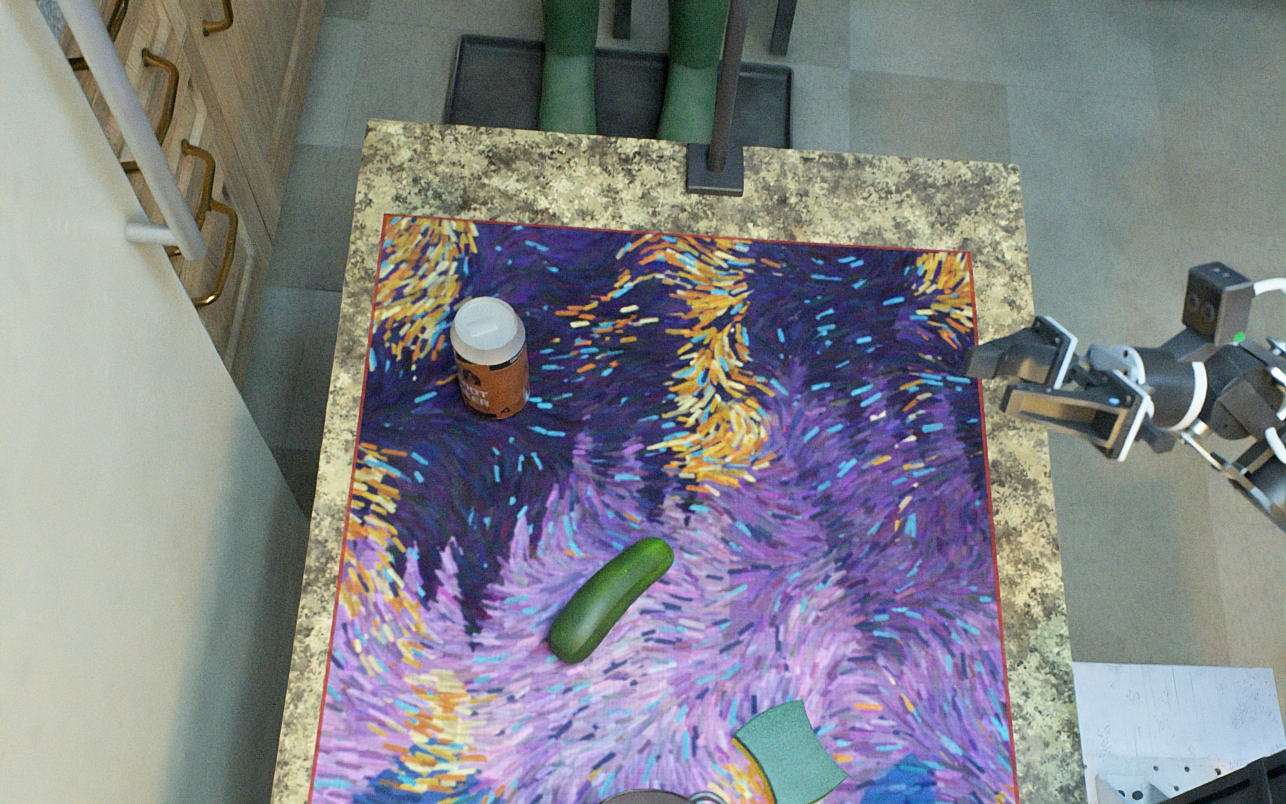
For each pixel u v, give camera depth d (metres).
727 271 1.223
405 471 1.109
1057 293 2.120
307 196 2.057
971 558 1.127
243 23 1.633
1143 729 1.326
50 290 0.895
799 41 2.284
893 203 1.275
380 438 1.119
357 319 1.165
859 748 1.048
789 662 1.072
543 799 1.008
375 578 1.068
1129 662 1.870
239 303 1.718
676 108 2.068
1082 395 0.757
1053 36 2.347
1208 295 0.783
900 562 1.119
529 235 1.218
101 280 0.980
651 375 1.171
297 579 1.638
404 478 1.106
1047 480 1.166
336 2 2.221
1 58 0.803
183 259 1.485
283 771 0.999
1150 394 0.793
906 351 1.206
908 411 1.181
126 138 0.905
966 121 2.247
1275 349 0.828
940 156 2.211
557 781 1.014
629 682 1.052
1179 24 2.390
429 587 1.069
